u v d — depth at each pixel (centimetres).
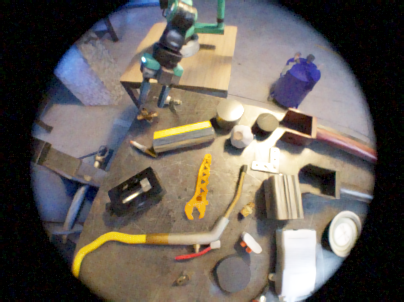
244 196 31.6
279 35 186.8
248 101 148.5
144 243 29.2
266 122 33.9
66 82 121.3
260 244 28.4
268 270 26.7
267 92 151.7
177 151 35.6
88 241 29.4
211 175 33.4
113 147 137.5
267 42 180.8
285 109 144.0
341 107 143.6
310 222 29.2
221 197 31.7
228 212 29.3
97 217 31.2
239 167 33.8
